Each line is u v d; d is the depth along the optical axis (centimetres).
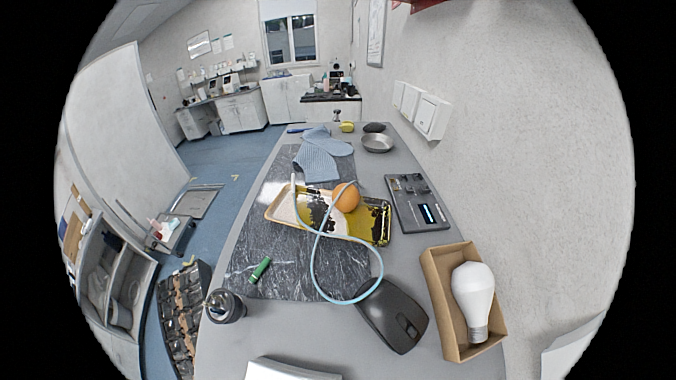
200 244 107.4
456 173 27.2
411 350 12.7
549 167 9.6
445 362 10.7
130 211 79.1
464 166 24.9
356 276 19.7
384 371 11.2
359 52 131.1
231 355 11.0
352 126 51.5
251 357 11.5
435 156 34.2
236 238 23.6
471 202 23.4
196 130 245.7
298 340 13.9
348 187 24.5
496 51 13.1
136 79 64.1
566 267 5.8
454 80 24.1
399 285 18.9
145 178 101.2
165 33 128.6
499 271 15.9
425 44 30.4
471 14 14.0
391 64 55.8
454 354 9.8
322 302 17.5
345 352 13.1
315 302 17.4
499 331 10.3
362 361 12.3
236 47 206.3
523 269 12.0
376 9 59.7
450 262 20.3
